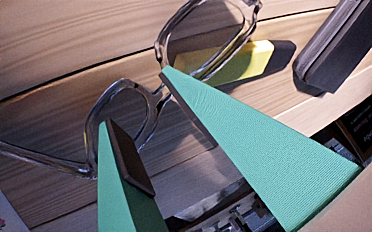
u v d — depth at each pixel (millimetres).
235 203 2144
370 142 1934
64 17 134
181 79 96
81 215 297
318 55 284
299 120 474
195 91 87
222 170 433
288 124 454
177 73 99
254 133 65
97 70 173
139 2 153
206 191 467
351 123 1983
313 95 427
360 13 253
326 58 282
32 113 166
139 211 77
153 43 182
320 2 250
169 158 311
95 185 269
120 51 172
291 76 332
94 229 343
